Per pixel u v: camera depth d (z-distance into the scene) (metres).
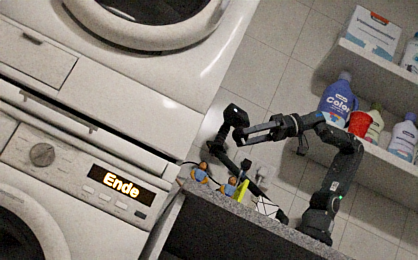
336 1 2.662
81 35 1.616
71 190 1.461
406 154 2.287
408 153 2.291
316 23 2.595
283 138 1.934
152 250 1.548
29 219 1.375
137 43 1.611
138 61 1.627
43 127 1.501
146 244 1.861
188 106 1.617
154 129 1.571
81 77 1.576
